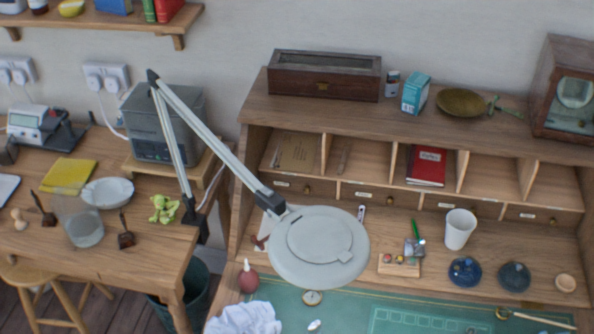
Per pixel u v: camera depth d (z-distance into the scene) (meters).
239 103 1.589
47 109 1.623
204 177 1.481
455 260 1.303
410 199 1.425
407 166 1.426
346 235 0.940
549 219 1.379
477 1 1.230
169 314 1.798
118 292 2.121
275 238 0.947
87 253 1.325
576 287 1.246
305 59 1.359
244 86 1.542
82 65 1.595
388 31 1.335
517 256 1.325
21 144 1.639
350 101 1.319
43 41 1.555
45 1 1.344
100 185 1.481
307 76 1.285
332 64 1.359
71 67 1.609
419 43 1.341
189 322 1.507
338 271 0.892
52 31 1.522
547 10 1.204
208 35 1.442
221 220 1.841
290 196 1.490
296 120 1.259
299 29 1.380
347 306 1.220
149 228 1.395
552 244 1.353
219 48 1.466
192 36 1.454
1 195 1.474
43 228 1.386
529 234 1.381
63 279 1.979
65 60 1.593
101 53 1.550
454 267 1.293
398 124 1.250
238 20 1.393
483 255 1.330
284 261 0.908
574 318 1.179
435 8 1.266
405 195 1.419
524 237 1.374
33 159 1.605
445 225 1.409
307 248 0.917
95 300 2.087
